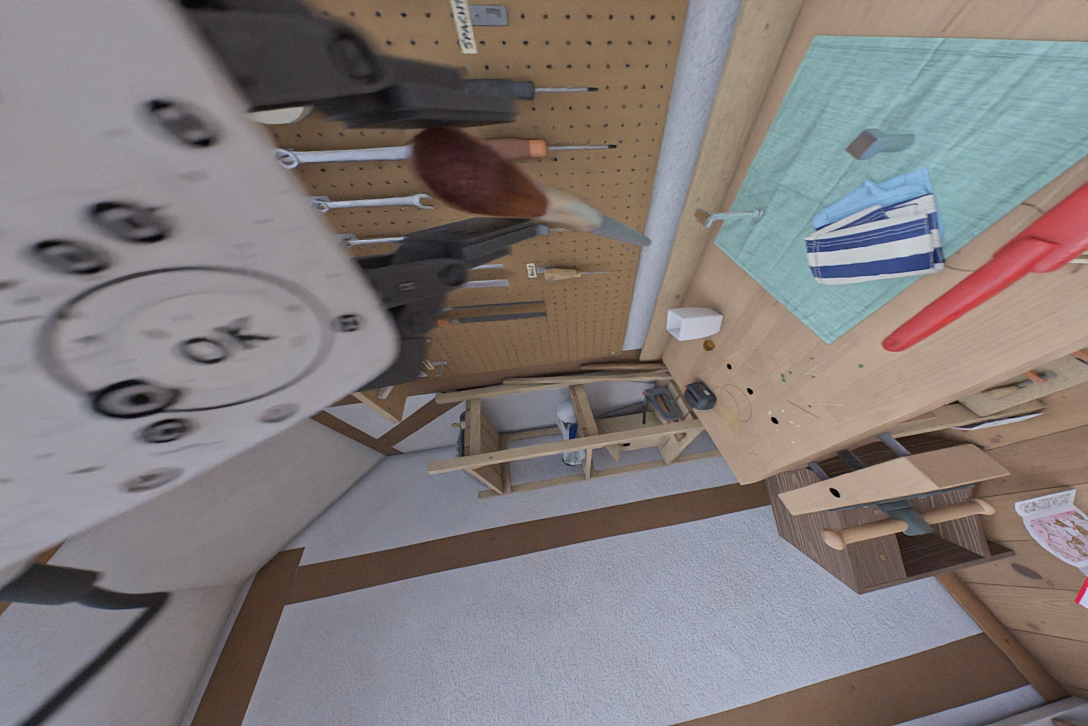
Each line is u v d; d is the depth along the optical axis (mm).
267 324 55
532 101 438
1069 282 246
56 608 738
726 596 1113
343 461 1305
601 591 1126
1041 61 236
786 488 1114
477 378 1067
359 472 1411
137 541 825
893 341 312
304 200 57
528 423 1492
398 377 101
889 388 392
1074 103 227
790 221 478
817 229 418
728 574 1161
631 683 958
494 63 398
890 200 341
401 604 1102
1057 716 862
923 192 313
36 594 56
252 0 51
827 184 412
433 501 1363
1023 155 254
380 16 363
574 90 404
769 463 651
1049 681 947
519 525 1288
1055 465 860
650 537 1254
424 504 1354
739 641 1026
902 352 370
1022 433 909
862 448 1102
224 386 53
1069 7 222
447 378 1034
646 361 1176
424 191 513
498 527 1283
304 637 1040
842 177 392
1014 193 262
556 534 1263
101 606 64
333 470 1280
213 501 942
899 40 313
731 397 736
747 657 998
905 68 313
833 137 392
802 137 432
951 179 297
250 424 59
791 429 570
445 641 1031
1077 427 811
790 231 482
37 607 713
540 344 931
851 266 382
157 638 894
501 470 1368
